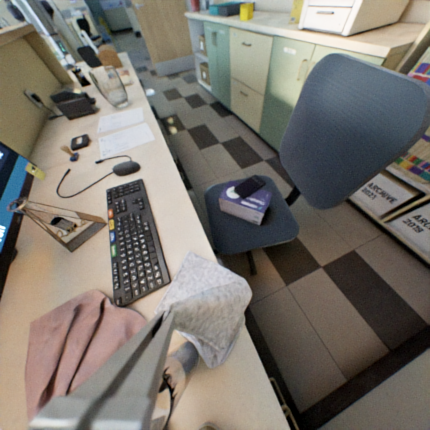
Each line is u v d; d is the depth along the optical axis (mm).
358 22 731
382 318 851
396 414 527
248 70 1486
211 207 768
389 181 939
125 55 1766
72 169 648
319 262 1040
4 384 291
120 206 483
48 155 728
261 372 267
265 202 624
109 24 8484
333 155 432
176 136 2083
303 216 1241
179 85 3134
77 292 370
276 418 238
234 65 1658
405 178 853
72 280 387
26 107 856
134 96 1038
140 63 4400
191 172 1658
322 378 750
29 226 498
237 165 1648
